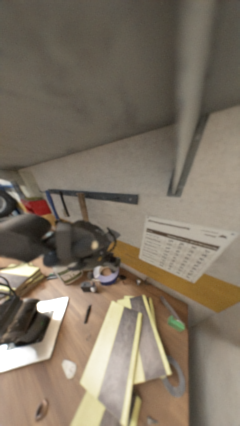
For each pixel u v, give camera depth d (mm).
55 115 143
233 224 185
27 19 59
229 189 167
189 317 401
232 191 166
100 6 55
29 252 120
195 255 256
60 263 138
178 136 79
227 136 143
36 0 53
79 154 319
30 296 388
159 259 337
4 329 212
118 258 302
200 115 143
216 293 277
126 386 189
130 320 279
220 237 205
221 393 216
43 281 448
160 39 67
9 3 54
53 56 76
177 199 219
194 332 390
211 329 309
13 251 112
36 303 278
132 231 350
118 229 390
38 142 237
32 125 167
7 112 137
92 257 170
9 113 138
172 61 80
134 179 254
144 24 61
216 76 91
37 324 269
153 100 117
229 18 59
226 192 171
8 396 206
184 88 52
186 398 204
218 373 238
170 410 193
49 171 479
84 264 173
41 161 441
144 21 60
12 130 183
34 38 67
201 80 80
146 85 99
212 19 55
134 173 246
